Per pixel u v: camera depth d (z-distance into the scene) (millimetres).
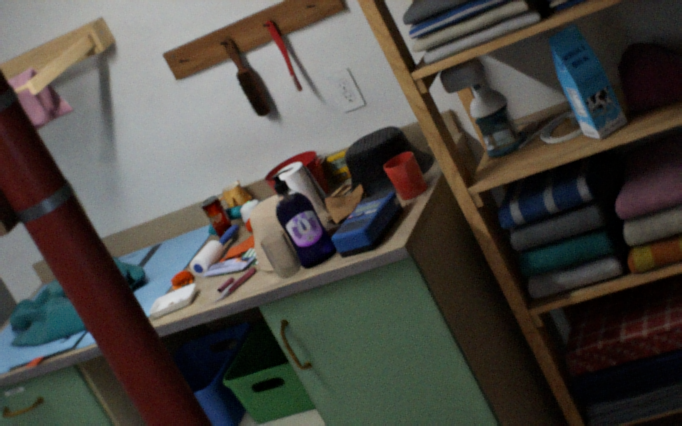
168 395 1784
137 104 4002
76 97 4050
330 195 3787
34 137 1687
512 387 3525
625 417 3536
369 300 3321
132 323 1755
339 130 3853
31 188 1682
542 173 3499
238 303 3402
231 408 3781
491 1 3152
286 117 3882
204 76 3896
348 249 3284
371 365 3408
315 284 3311
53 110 3723
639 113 3288
